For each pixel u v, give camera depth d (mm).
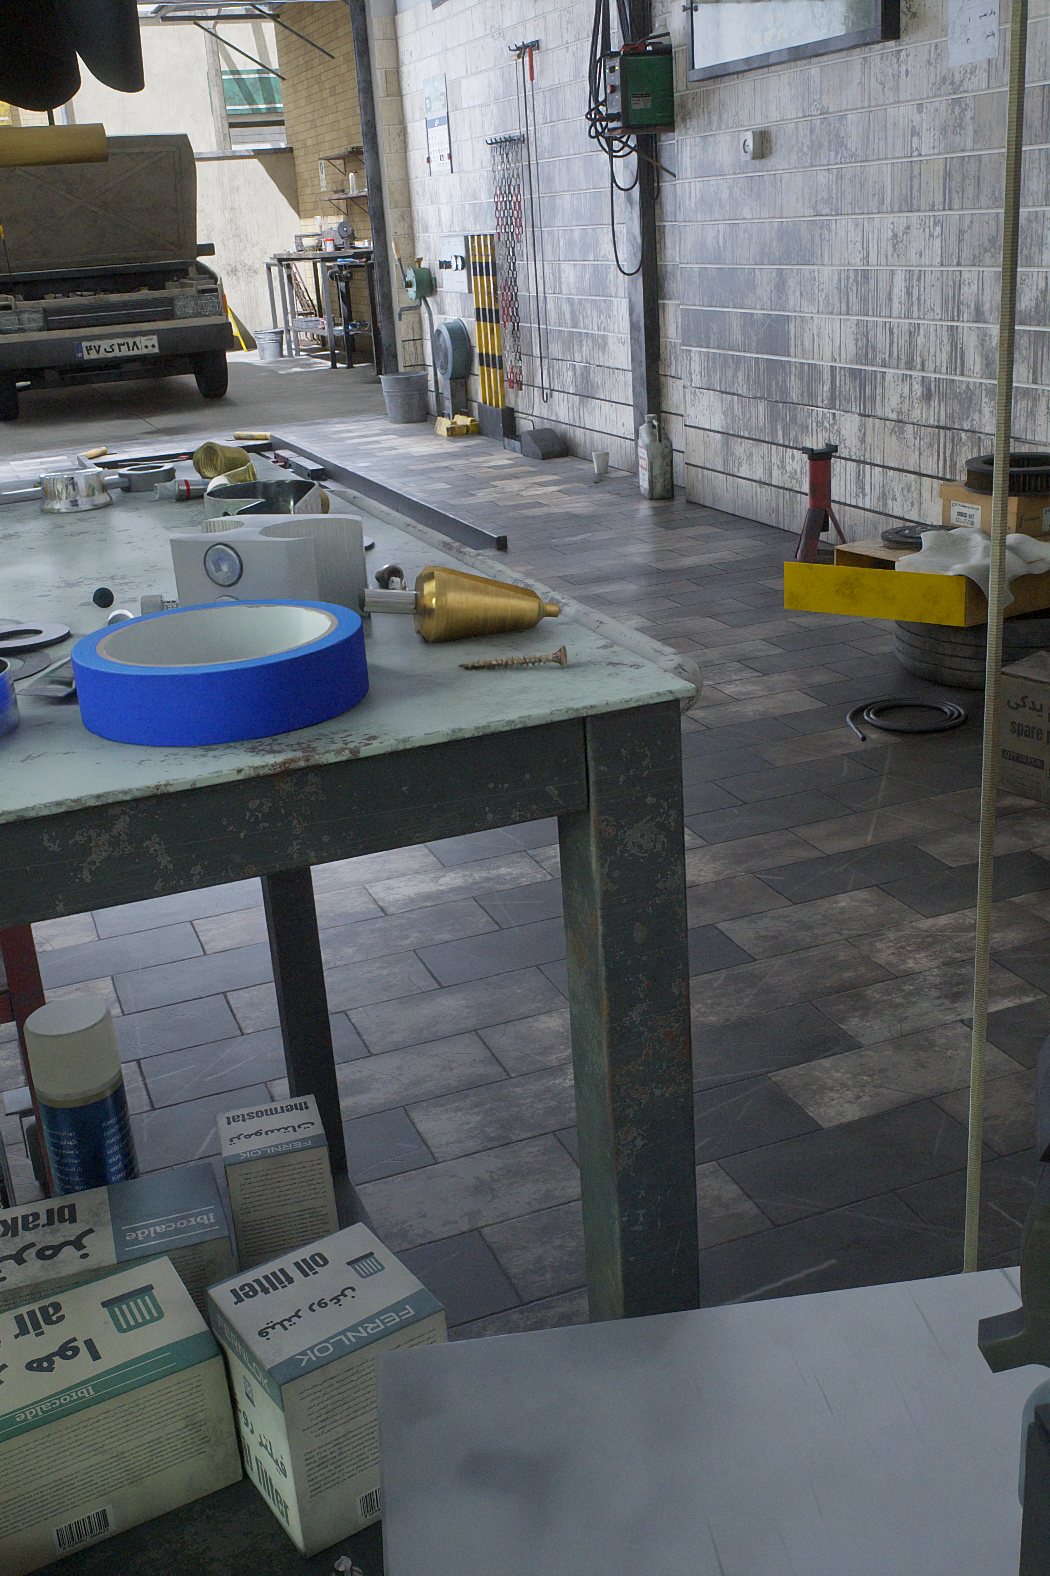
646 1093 571
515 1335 520
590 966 557
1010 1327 312
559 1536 440
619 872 538
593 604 4509
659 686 523
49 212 10259
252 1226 1138
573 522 5706
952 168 4136
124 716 499
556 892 2625
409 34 8239
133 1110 2060
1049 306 3887
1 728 519
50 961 2506
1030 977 2235
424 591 588
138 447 8627
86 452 8256
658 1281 600
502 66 7151
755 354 5271
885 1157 1845
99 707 505
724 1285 1648
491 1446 474
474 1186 1847
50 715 540
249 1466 988
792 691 3593
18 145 1122
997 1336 312
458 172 7937
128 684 493
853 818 2844
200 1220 1115
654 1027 563
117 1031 2269
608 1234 594
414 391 8760
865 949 2352
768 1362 500
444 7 7694
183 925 2602
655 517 5689
